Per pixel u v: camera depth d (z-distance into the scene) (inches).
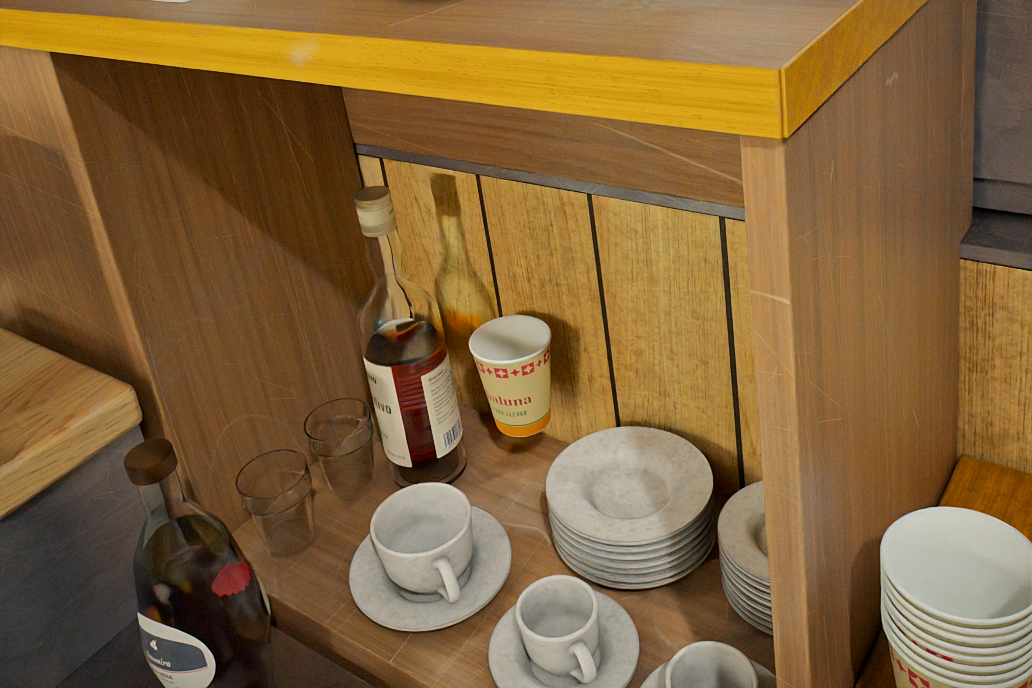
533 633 29.86
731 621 31.94
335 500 39.79
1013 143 27.76
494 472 39.87
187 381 36.60
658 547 32.25
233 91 36.81
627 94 18.57
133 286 34.43
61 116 32.18
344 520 38.70
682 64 17.64
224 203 37.03
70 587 34.64
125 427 34.79
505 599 34.09
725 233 32.70
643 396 37.50
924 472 27.58
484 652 32.29
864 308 21.86
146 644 30.86
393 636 33.39
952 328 28.30
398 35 21.96
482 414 43.30
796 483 19.92
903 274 23.91
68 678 34.85
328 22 23.88
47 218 35.54
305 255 40.42
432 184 40.05
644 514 33.93
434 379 37.86
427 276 42.36
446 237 40.73
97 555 35.33
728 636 31.46
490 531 35.99
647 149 33.11
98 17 28.27
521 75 19.91
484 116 36.89
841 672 23.47
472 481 39.60
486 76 20.47
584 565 33.51
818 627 21.75
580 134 34.54
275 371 39.84
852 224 20.63
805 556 20.58
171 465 29.99
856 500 22.92
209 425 37.59
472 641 32.74
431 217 40.82
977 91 27.82
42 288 38.04
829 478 21.24
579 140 34.67
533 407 37.19
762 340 19.12
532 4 22.60
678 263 34.21
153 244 34.87
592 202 35.56
